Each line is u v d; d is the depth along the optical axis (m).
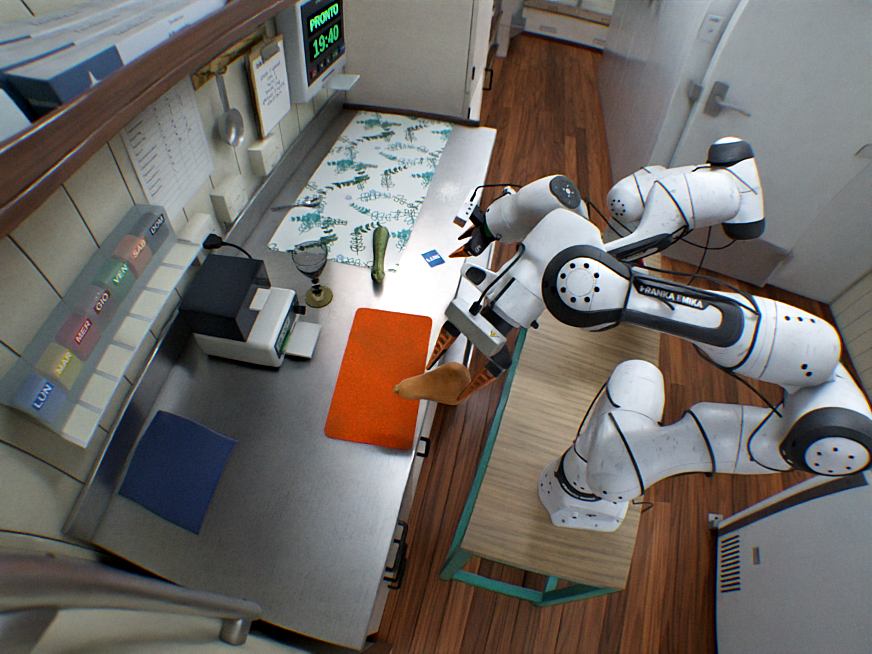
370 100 1.548
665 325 0.496
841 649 0.924
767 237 2.099
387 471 0.819
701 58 1.564
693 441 0.611
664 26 1.892
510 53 4.084
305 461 0.821
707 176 0.725
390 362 0.945
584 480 0.813
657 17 2.014
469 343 1.569
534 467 1.024
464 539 0.926
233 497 0.770
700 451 0.605
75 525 0.639
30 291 0.515
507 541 0.926
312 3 0.950
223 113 0.846
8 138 0.289
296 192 1.244
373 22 1.287
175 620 0.501
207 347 0.895
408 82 1.459
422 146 1.391
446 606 1.444
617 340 1.236
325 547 0.734
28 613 0.196
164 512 0.734
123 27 0.411
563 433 1.074
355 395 0.899
